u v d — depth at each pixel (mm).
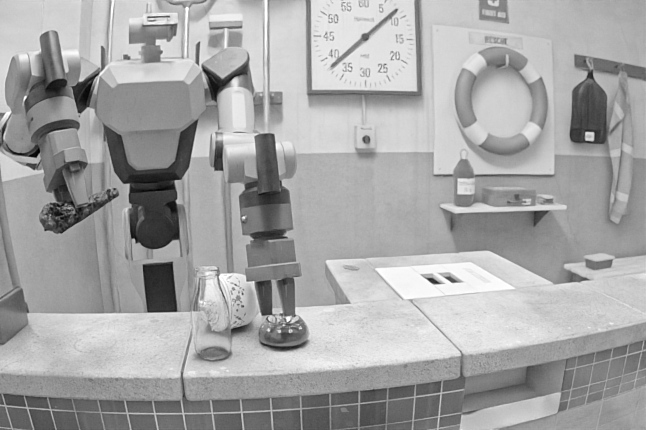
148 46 1118
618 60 2813
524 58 2585
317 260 2715
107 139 1152
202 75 1172
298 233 2675
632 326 849
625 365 888
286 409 779
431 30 2601
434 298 1071
